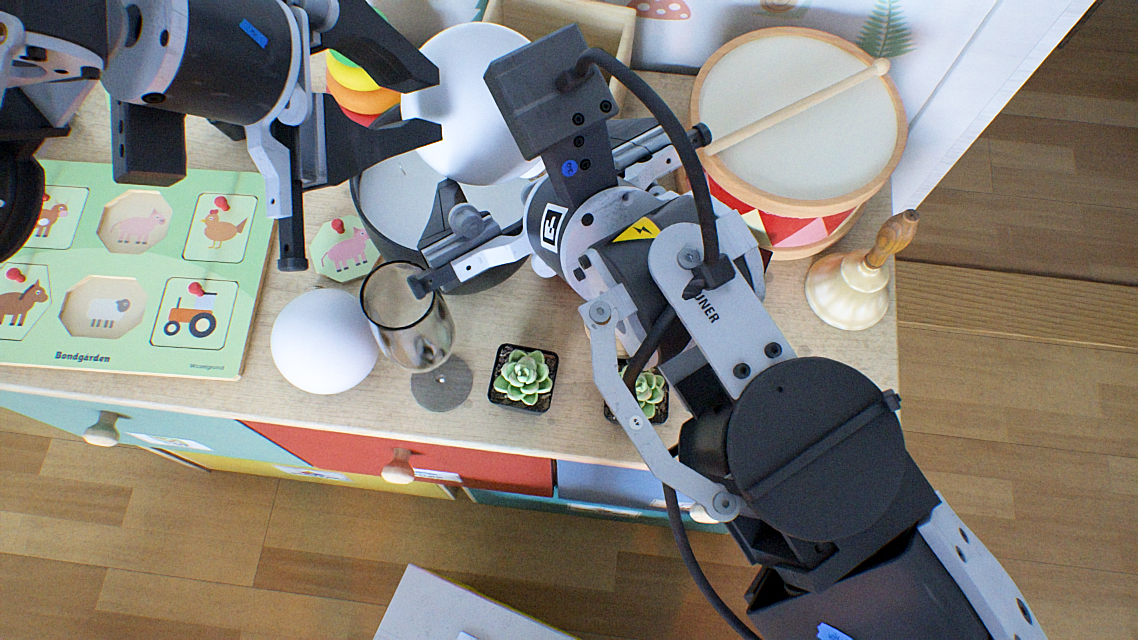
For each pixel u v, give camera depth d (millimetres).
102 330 753
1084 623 1269
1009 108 1645
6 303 758
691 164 257
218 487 1350
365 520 1330
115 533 1321
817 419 273
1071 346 1447
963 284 1488
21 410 876
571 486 891
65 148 834
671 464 281
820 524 266
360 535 1321
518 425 722
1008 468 1363
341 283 775
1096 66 1686
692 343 308
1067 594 1286
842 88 719
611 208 344
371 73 406
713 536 1320
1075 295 1480
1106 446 1378
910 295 1480
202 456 1187
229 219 792
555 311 765
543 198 373
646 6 804
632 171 408
